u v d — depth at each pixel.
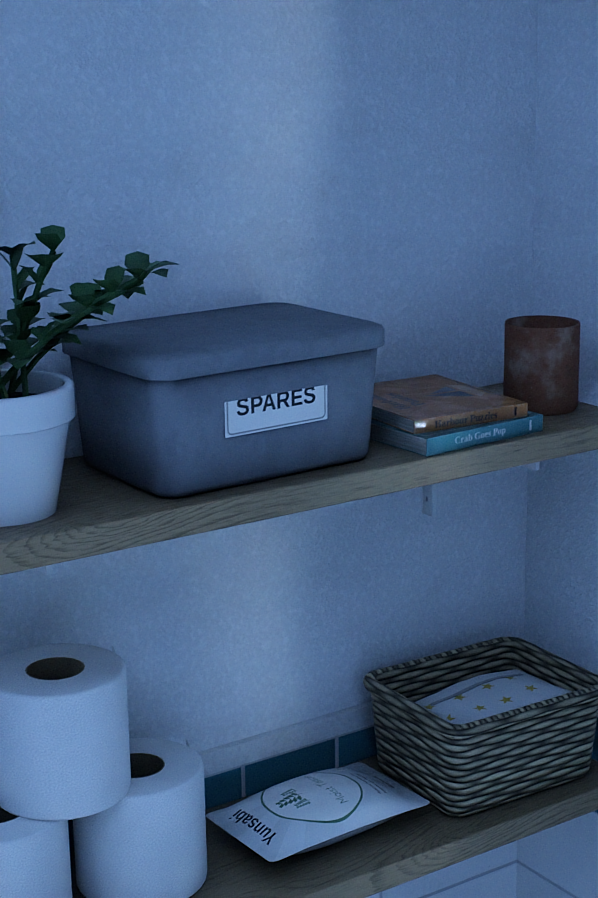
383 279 1.362
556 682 1.439
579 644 1.481
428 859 1.286
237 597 1.345
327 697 1.424
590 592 1.457
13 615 1.229
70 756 1.127
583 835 1.505
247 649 1.362
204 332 1.159
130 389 1.107
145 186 1.216
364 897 1.255
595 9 1.338
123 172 1.203
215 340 1.129
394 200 1.352
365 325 1.177
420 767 1.358
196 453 1.108
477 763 1.324
